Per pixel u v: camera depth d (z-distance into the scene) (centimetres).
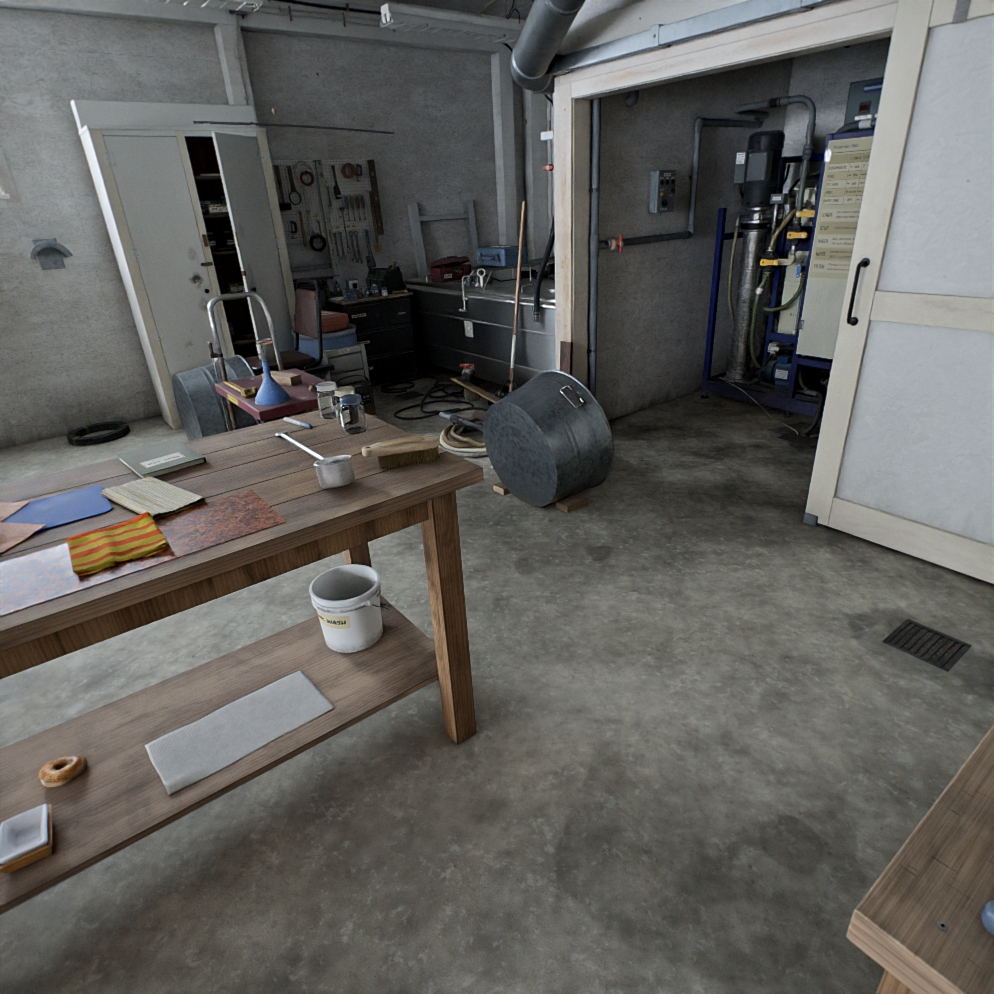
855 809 157.9
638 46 287.3
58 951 136.9
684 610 236.0
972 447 232.6
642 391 450.0
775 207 398.8
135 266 422.8
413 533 302.2
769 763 171.7
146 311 434.9
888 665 203.8
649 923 135.8
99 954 135.9
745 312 432.8
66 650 112.0
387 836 157.8
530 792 167.3
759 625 225.7
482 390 482.0
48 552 120.9
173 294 441.6
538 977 127.5
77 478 155.6
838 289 372.0
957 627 219.1
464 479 146.2
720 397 472.0
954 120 208.5
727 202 441.4
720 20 255.4
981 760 66.3
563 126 343.9
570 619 234.6
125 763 155.1
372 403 471.8
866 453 263.7
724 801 161.8
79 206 433.9
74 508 138.5
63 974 132.6
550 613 238.6
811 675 201.5
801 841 150.9
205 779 149.5
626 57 303.4
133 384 488.0
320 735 160.1
